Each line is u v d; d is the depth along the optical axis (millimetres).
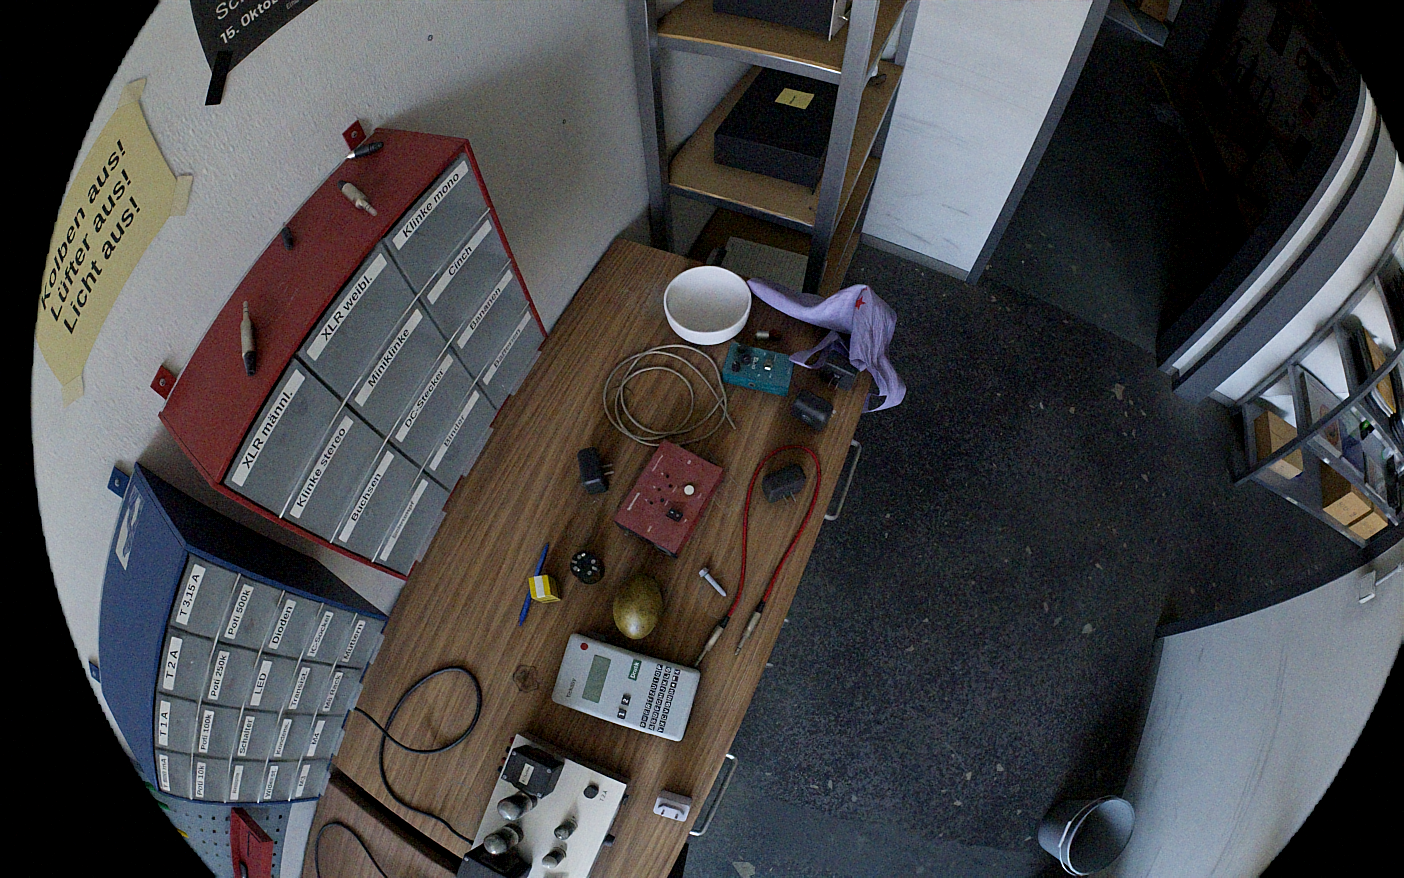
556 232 927
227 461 296
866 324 938
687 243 1593
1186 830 833
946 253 2195
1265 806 561
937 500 1829
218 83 250
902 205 2083
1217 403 2044
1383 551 555
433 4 445
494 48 577
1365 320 1142
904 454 1904
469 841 586
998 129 1610
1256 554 1692
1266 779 640
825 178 980
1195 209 2739
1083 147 2881
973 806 1346
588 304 1055
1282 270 1325
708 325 1026
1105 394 2041
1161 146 3065
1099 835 1156
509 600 799
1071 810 1196
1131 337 2188
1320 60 1505
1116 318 2233
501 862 522
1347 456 1339
